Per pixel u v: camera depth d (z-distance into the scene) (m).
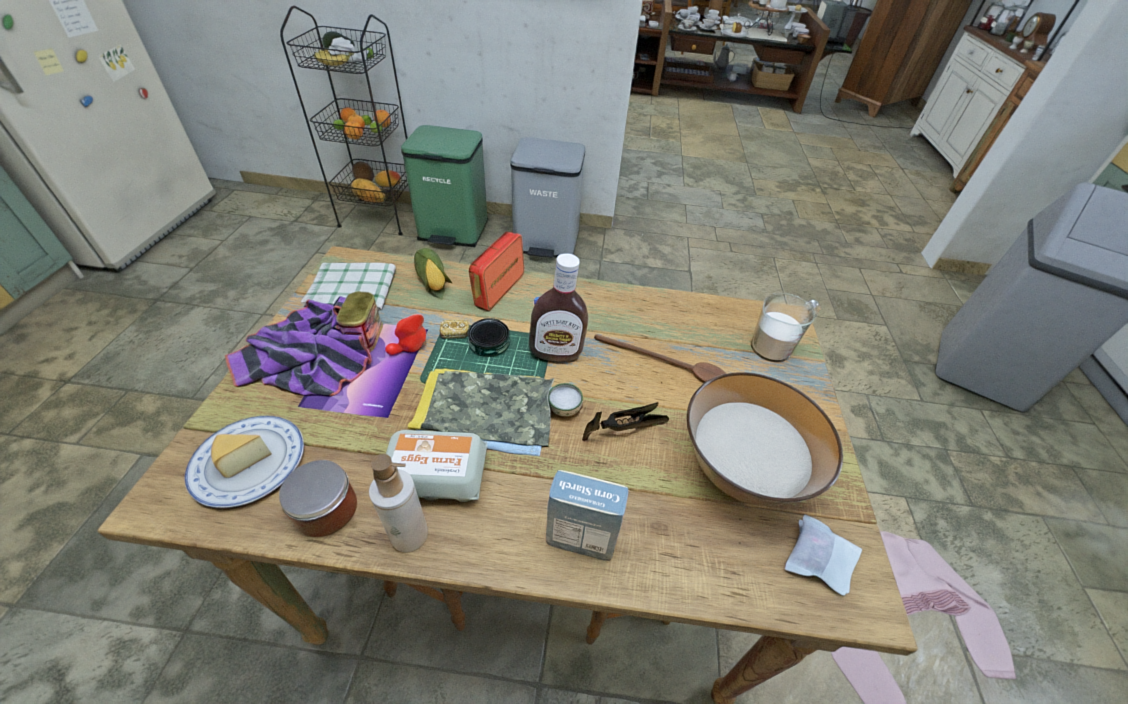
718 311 1.194
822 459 0.816
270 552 0.732
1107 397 2.154
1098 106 2.169
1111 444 1.995
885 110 4.609
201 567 1.426
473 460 0.785
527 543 0.769
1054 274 1.732
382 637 1.336
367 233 2.637
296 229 2.616
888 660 1.386
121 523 0.745
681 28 4.100
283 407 0.911
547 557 0.756
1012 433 1.995
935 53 4.344
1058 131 2.255
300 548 0.739
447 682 1.277
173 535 0.739
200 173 2.604
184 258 2.383
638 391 1.000
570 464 0.871
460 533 0.772
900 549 1.612
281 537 0.748
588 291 1.211
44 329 2.008
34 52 1.813
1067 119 2.217
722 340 1.123
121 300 2.155
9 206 1.914
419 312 1.116
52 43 1.866
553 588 0.725
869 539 0.814
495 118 2.494
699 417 0.874
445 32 2.250
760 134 3.985
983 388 2.091
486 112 2.478
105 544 1.450
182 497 0.780
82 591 1.361
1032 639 1.453
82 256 2.197
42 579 1.374
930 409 2.054
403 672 1.285
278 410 0.906
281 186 2.891
